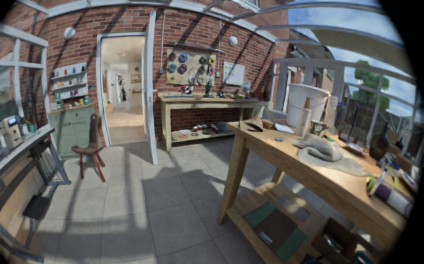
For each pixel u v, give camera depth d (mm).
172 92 2257
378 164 222
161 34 1770
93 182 1265
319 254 384
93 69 1550
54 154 932
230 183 776
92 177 1341
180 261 651
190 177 1574
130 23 1481
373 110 2414
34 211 500
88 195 1064
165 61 2003
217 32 2103
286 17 2499
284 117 2036
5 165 245
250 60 2645
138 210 1042
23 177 560
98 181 1300
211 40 2136
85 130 1578
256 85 2992
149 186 1367
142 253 667
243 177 1592
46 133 776
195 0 1654
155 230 876
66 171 1316
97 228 757
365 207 119
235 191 805
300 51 2806
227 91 2726
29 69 858
